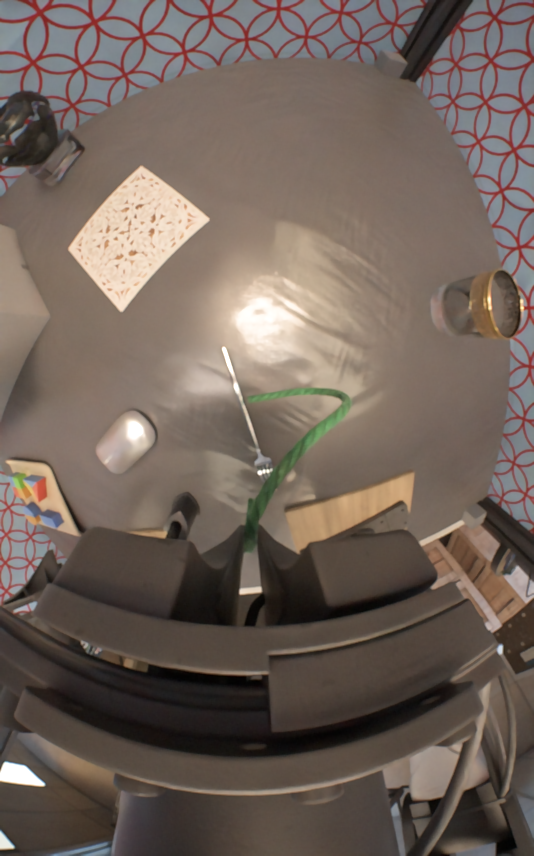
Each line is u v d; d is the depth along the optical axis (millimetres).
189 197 159
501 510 261
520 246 120
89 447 257
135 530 311
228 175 151
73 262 172
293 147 135
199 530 305
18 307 141
